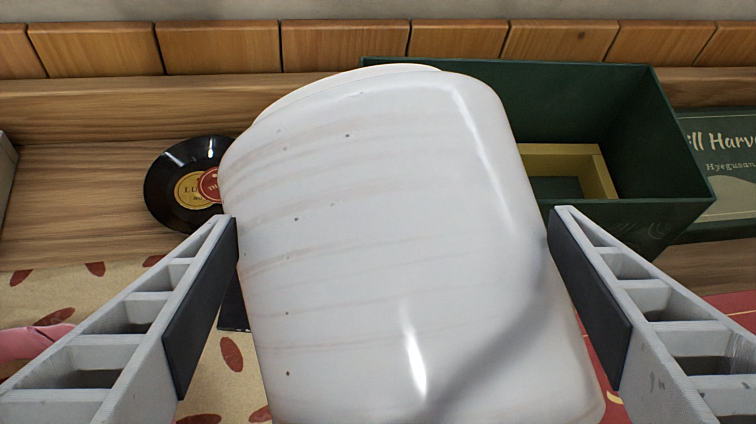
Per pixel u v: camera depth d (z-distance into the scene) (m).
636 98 0.435
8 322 0.384
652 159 0.416
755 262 0.478
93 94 0.431
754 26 0.500
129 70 0.445
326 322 0.111
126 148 0.477
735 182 0.493
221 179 0.134
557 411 0.110
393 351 0.106
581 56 0.501
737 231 0.475
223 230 0.122
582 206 0.343
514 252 0.117
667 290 0.096
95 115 0.450
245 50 0.446
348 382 0.108
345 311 0.109
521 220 0.122
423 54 0.475
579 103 0.448
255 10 0.429
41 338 0.335
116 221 0.437
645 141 0.424
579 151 0.479
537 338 0.113
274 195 0.118
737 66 0.540
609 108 0.456
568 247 0.115
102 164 0.465
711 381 0.074
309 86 0.128
